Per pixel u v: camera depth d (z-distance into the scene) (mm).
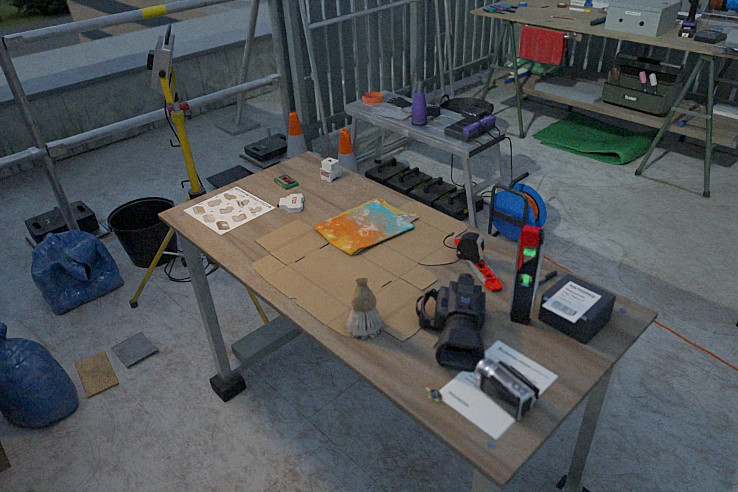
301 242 1569
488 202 3259
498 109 4423
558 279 1393
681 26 3074
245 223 1670
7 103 3614
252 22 3567
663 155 3657
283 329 2226
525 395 1027
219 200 1789
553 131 4003
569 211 3142
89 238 2676
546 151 3776
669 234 2918
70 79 3911
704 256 2752
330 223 1623
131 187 3594
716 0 3225
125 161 3917
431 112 3004
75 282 2617
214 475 1875
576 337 1213
